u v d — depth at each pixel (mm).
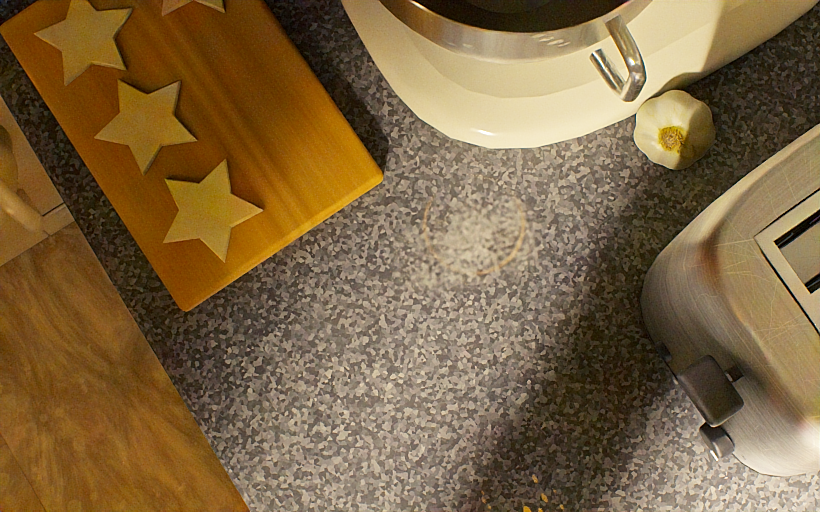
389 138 1010
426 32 862
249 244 987
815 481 976
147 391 1899
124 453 1888
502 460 980
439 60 980
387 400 986
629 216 1001
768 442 863
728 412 821
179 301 982
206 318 994
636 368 987
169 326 994
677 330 895
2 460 1888
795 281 802
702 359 826
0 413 1897
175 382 991
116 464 1887
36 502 1881
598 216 1001
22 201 1441
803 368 796
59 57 1005
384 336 992
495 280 996
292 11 1022
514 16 962
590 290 995
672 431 981
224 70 1003
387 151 1009
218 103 1000
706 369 824
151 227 989
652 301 933
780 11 988
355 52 1018
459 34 839
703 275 815
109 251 1001
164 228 989
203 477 1883
